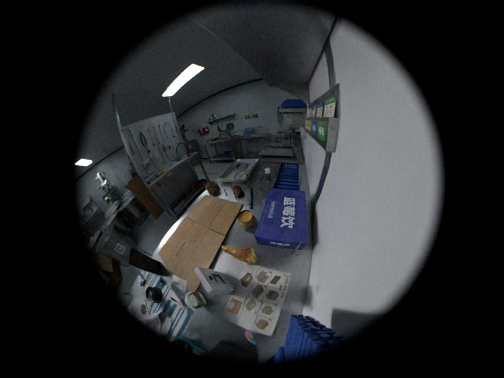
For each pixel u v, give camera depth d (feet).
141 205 3.850
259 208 1.423
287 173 2.095
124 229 2.098
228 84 5.574
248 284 0.595
